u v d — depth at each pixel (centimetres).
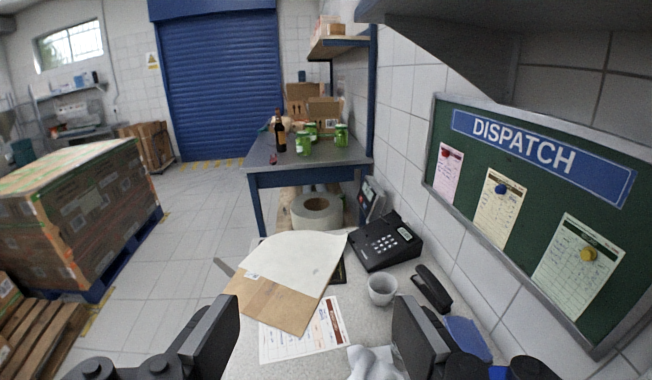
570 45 26.2
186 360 5.5
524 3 19.8
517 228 39.5
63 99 291.2
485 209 48.1
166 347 106.4
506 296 43.7
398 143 96.5
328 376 42.4
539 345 34.1
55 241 98.8
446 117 59.5
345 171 137.8
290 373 42.8
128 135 296.3
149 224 209.5
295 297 60.5
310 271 69.0
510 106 38.6
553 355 30.8
